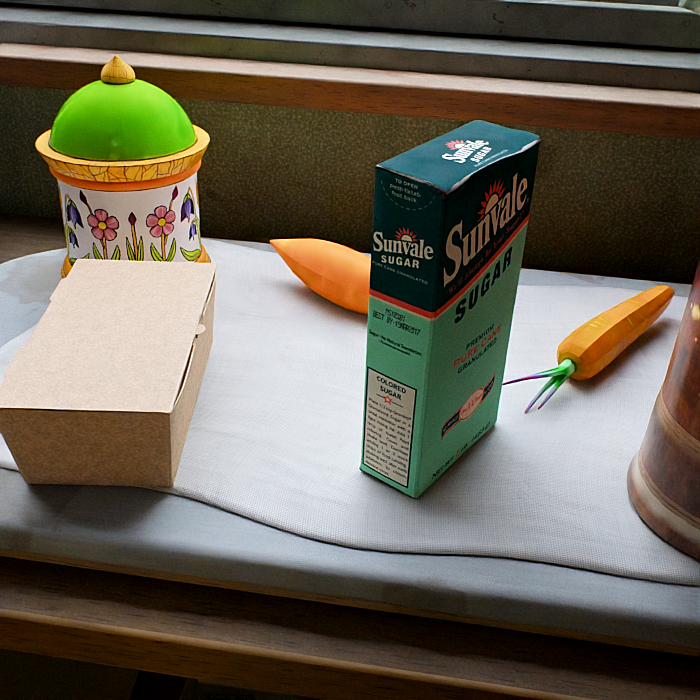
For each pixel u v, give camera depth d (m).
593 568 0.395
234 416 0.489
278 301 0.611
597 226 0.749
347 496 0.433
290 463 0.454
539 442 0.478
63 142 0.541
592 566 0.396
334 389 0.517
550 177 0.732
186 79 0.684
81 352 0.435
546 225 0.755
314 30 0.738
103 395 0.406
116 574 0.425
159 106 0.551
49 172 0.804
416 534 0.410
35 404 0.399
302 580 0.394
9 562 0.429
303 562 0.395
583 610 0.379
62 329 0.453
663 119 0.644
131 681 0.956
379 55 0.696
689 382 0.382
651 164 0.713
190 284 0.498
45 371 0.421
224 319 0.586
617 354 0.545
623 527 0.420
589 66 0.675
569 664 0.388
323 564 0.394
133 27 0.721
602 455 0.470
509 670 0.384
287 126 0.744
